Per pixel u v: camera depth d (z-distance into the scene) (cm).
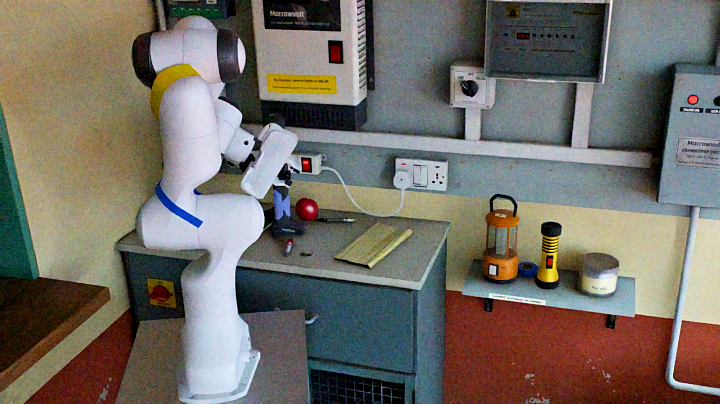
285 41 207.7
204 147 148.7
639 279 217.0
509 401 246.3
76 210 204.2
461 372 247.5
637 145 200.8
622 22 190.1
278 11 204.7
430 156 219.5
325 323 208.7
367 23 209.1
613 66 194.8
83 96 202.2
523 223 220.9
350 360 211.1
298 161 229.0
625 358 228.0
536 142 208.0
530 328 233.6
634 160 199.9
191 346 162.5
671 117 184.4
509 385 244.0
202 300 160.9
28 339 167.1
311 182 236.7
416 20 205.3
